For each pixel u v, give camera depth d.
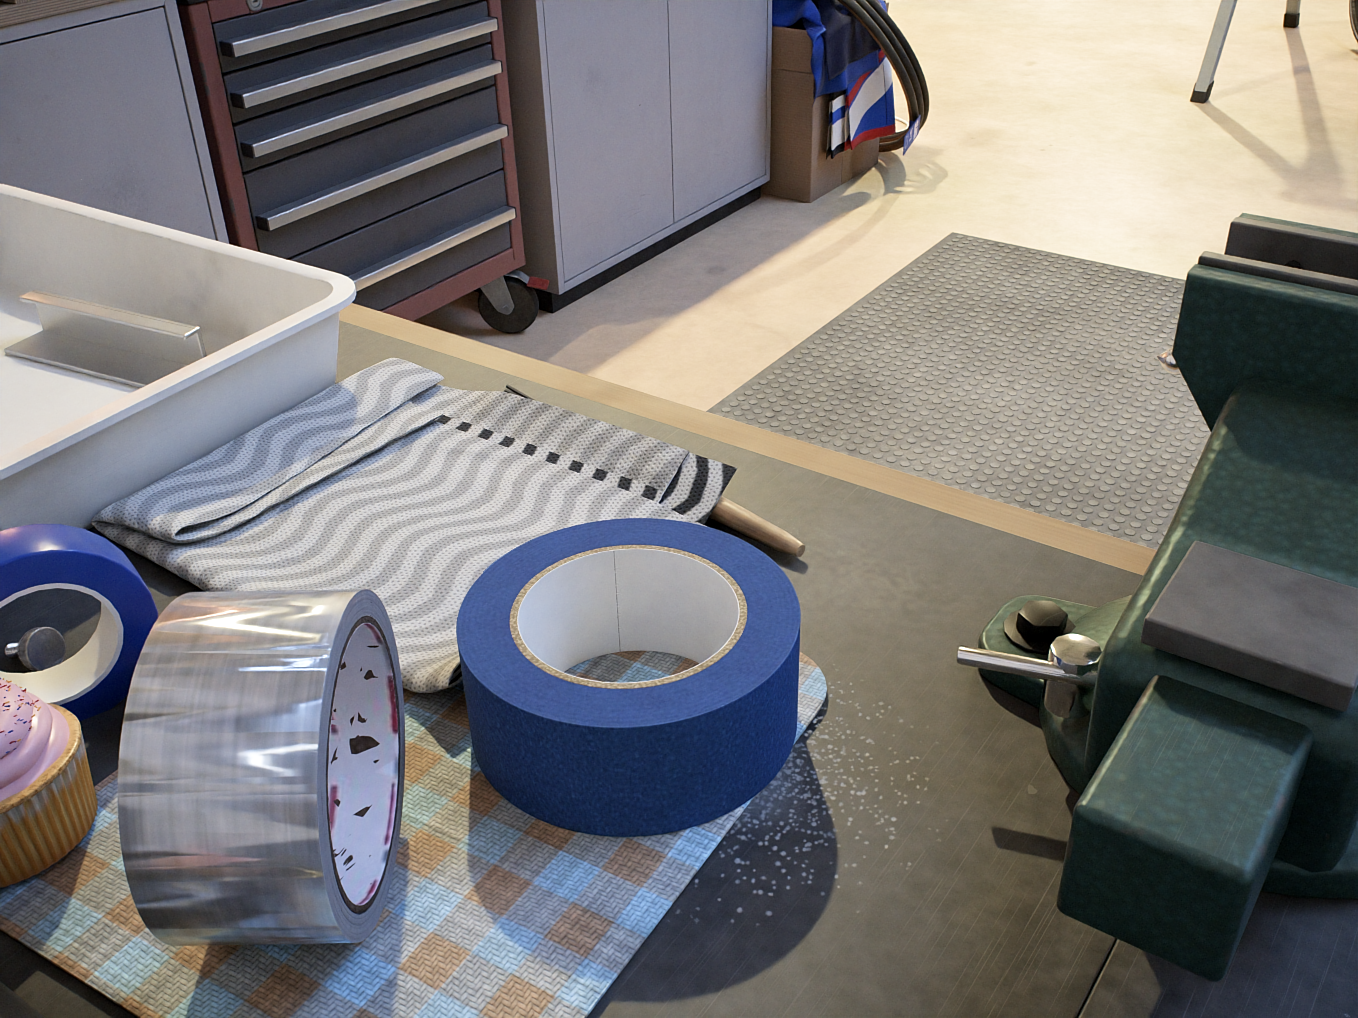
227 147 2.019
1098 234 3.139
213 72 1.961
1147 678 0.391
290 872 0.347
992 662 0.448
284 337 0.646
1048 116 3.938
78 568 0.468
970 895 0.417
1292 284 0.443
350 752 0.435
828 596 0.550
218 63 1.963
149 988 0.390
